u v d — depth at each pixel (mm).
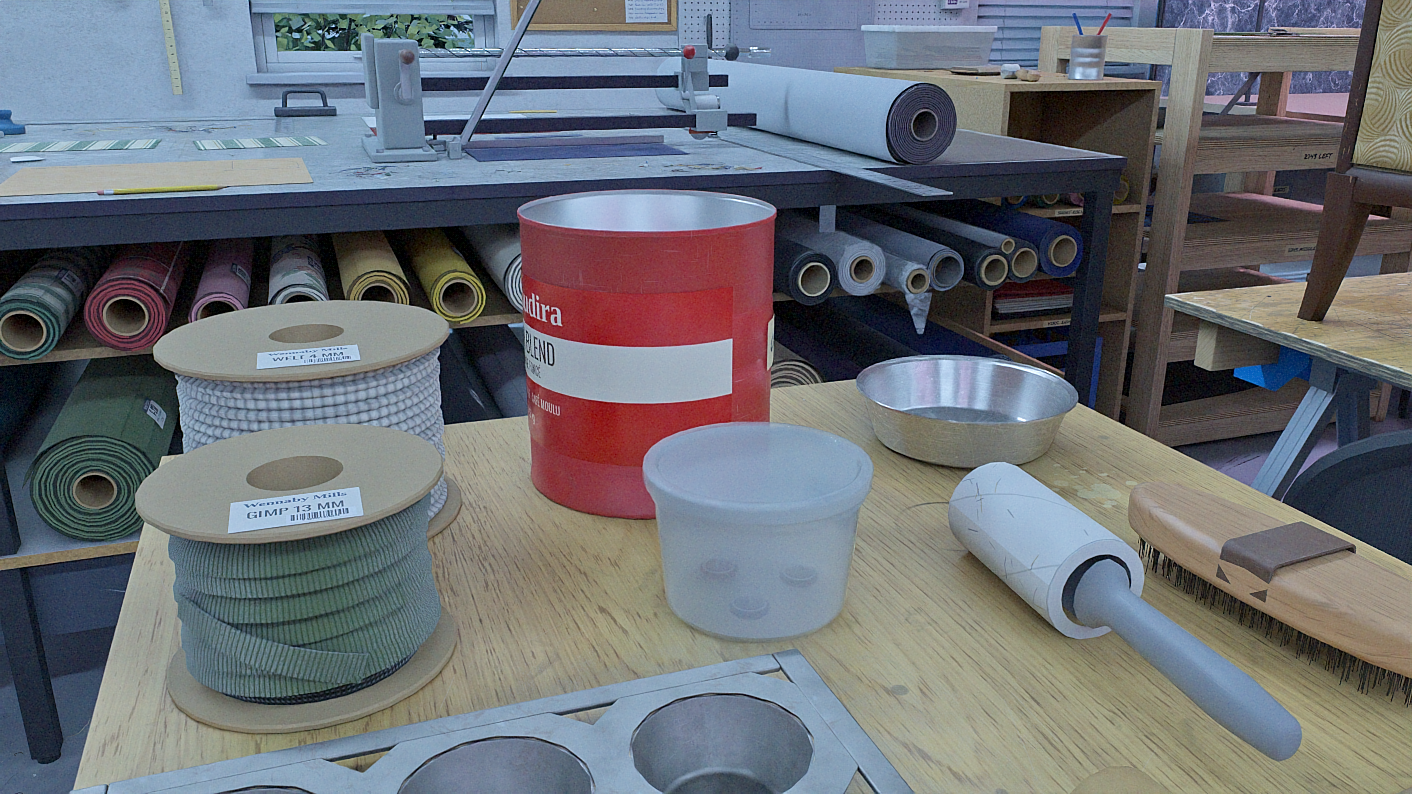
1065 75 2936
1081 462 748
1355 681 502
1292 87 4487
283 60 3881
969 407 837
